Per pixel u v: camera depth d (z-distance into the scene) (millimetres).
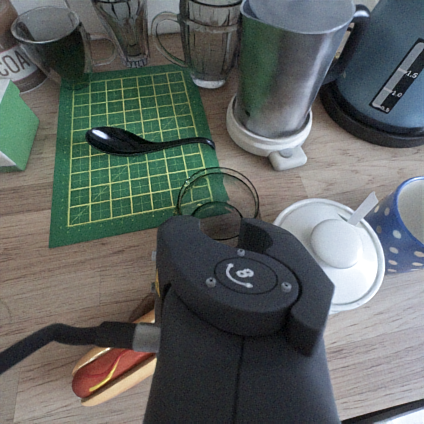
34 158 344
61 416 223
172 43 466
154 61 442
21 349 90
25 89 395
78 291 269
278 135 326
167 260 111
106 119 375
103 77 416
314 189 335
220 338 83
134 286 273
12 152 311
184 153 351
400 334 260
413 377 244
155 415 69
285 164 329
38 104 388
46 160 343
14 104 316
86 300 266
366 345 255
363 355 251
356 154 363
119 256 287
